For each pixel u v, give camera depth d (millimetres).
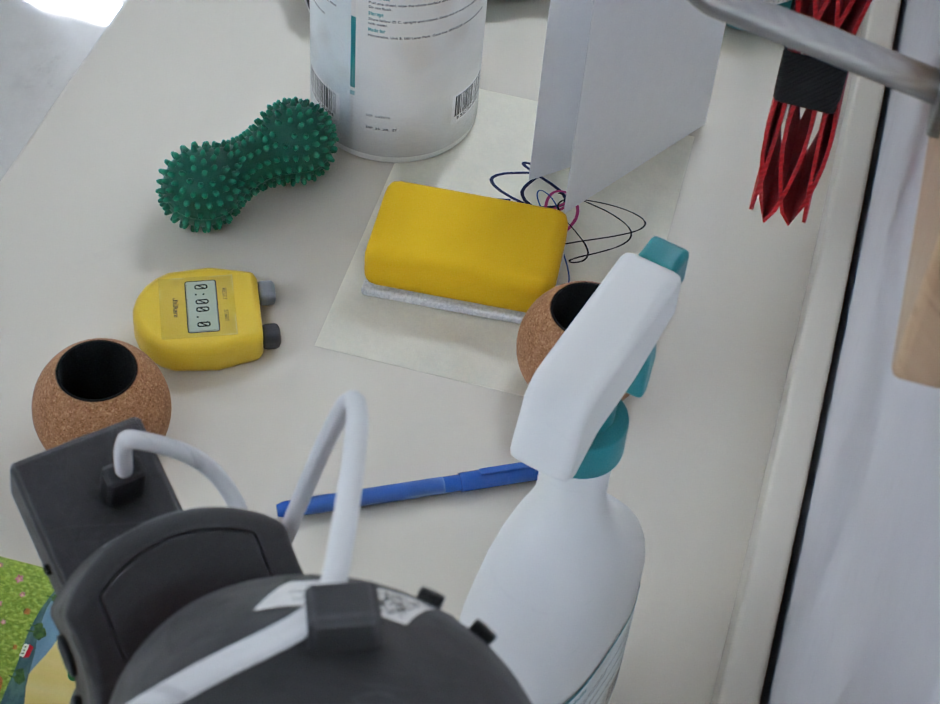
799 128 780
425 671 352
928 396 490
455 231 1000
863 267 918
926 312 425
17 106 2312
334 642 350
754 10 470
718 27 1064
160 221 1039
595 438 658
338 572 360
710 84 1100
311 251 1031
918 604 404
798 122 783
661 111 1075
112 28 1152
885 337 678
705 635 877
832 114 760
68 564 519
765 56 1178
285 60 1141
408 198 1015
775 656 822
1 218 1032
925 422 481
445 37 1020
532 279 981
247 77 1128
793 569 858
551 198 1073
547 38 1001
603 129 1038
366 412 417
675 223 1067
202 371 966
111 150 1076
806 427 887
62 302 992
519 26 1180
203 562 461
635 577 751
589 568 705
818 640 628
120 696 390
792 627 766
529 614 707
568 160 1086
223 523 466
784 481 864
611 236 1055
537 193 1075
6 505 899
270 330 969
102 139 1082
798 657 693
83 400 874
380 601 373
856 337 838
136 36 1148
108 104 1103
